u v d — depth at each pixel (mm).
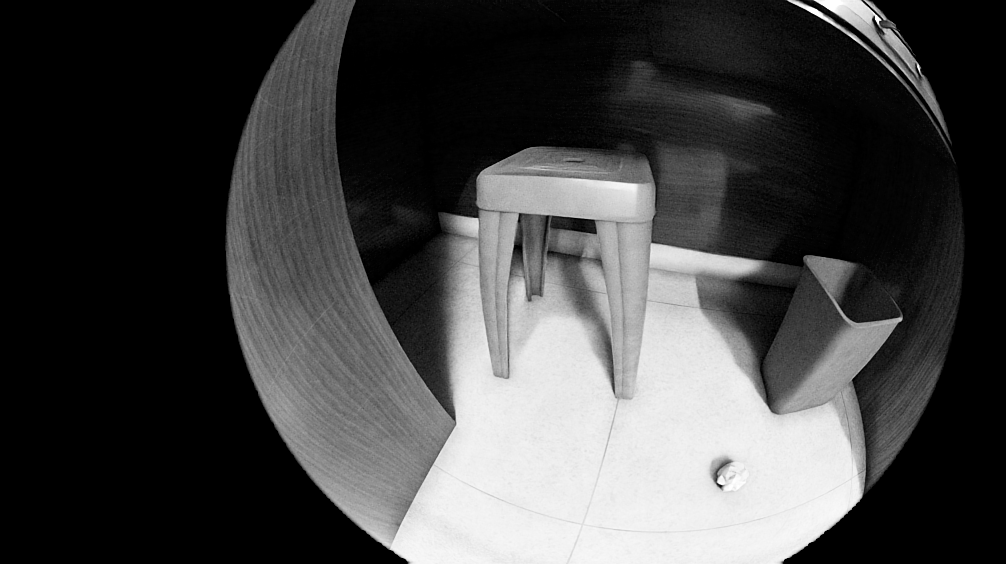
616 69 620
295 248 113
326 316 150
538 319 660
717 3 158
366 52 351
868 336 243
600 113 688
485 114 754
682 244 807
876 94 153
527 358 549
